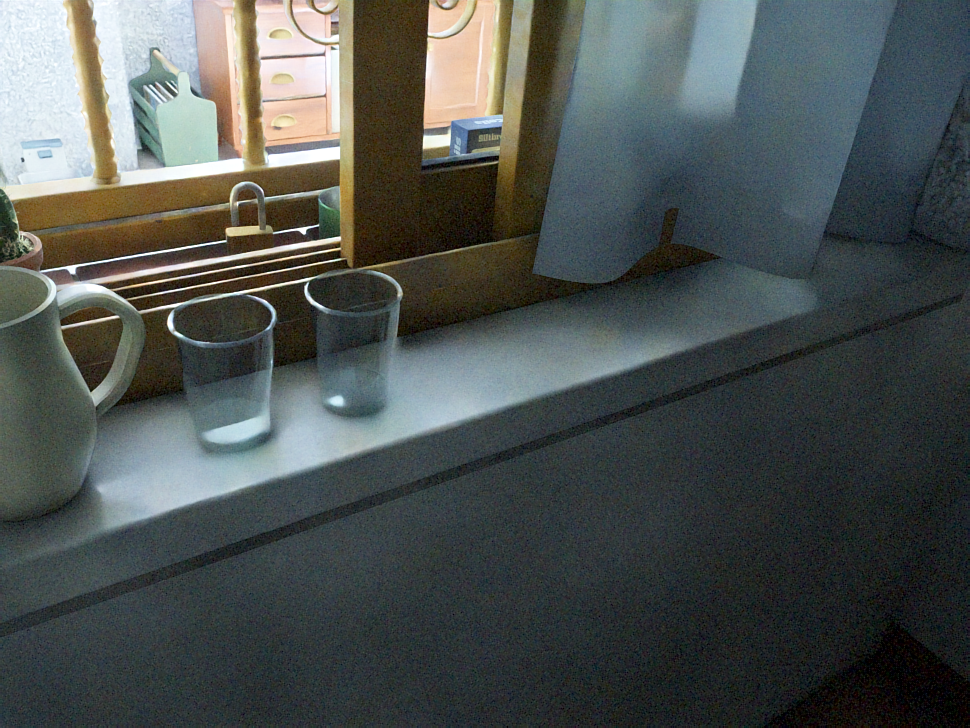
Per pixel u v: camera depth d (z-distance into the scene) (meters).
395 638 0.712
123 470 0.524
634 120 0.651
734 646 1.137
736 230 0.776
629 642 0.958
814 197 0.729
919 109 0.791
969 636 1.368
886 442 1.074
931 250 0.926
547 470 0.711
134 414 0.572
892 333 0.932
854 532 1.170
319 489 0.553
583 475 0.743
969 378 1.119
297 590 0.617
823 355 0.872
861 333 0.858
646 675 1.028
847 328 0.832
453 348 0.675
